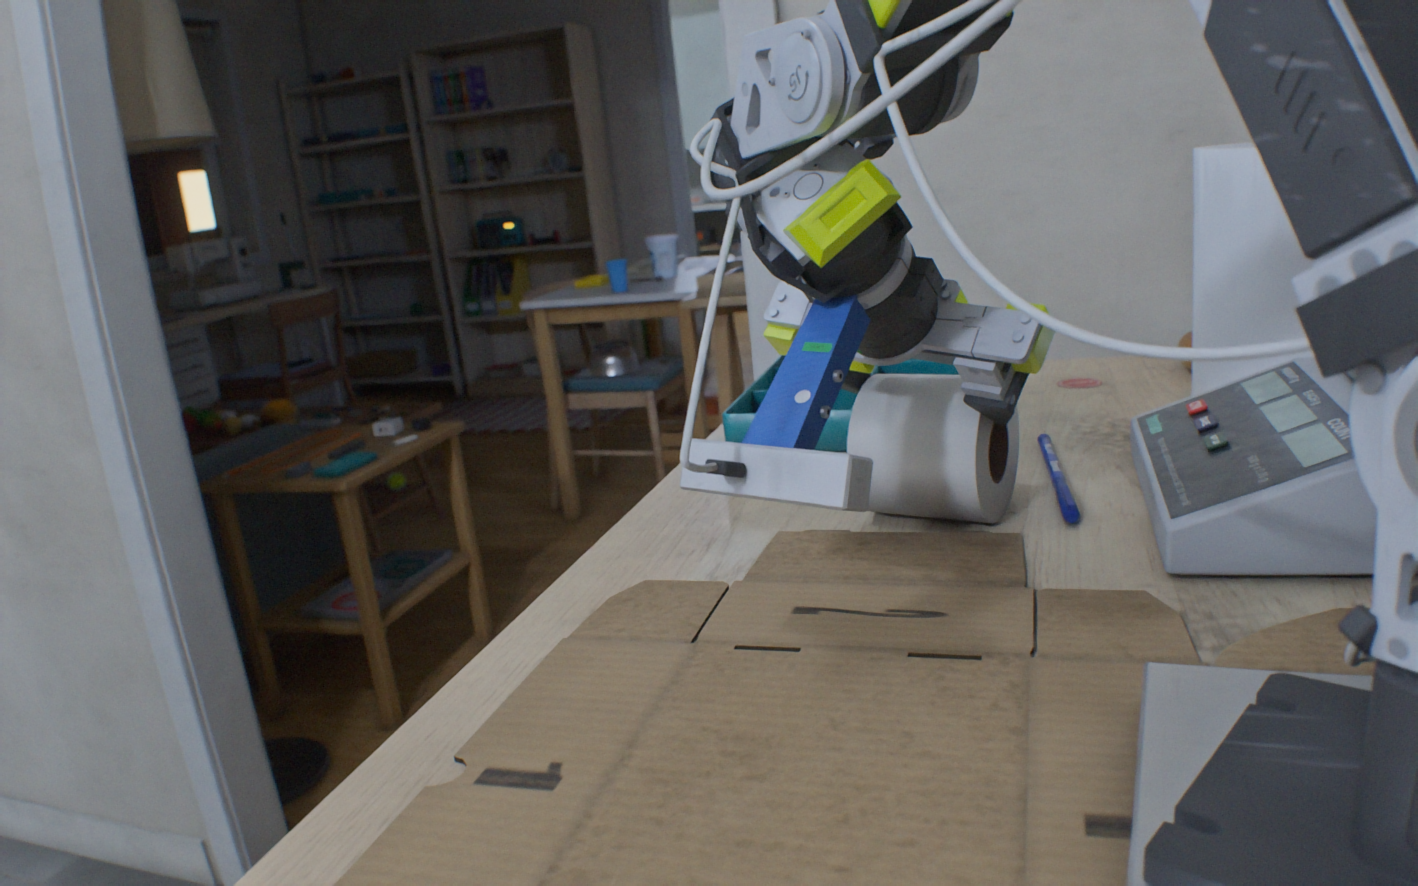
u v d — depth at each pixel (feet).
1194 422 2.100
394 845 1.240
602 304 10.887
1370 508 1.605
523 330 19.592
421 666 8.478
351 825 1.305
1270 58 0.869
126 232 5.067
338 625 7.466
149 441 5.206
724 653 1.633
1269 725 1.129
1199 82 3.357
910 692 1.460
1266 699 1.190
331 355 16.473
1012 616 1.656
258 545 8.050
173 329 13.291
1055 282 3.668
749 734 1.397
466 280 18.928
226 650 5.683
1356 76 0.803
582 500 12.351
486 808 1.296
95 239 4.880
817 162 1.611
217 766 5.609
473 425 16.754
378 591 7.966
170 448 5.339
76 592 5.548
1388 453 0.828
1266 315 2.426
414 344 20.456
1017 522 2.075
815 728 1.395
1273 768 1.052
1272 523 1.657
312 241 19.265
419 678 8.273
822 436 2.675
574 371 18.717
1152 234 3.534
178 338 13.475
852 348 1.689
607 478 13.137
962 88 1.518
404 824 1.280
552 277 19.109
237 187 17.903
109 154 4.949
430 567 8.257
